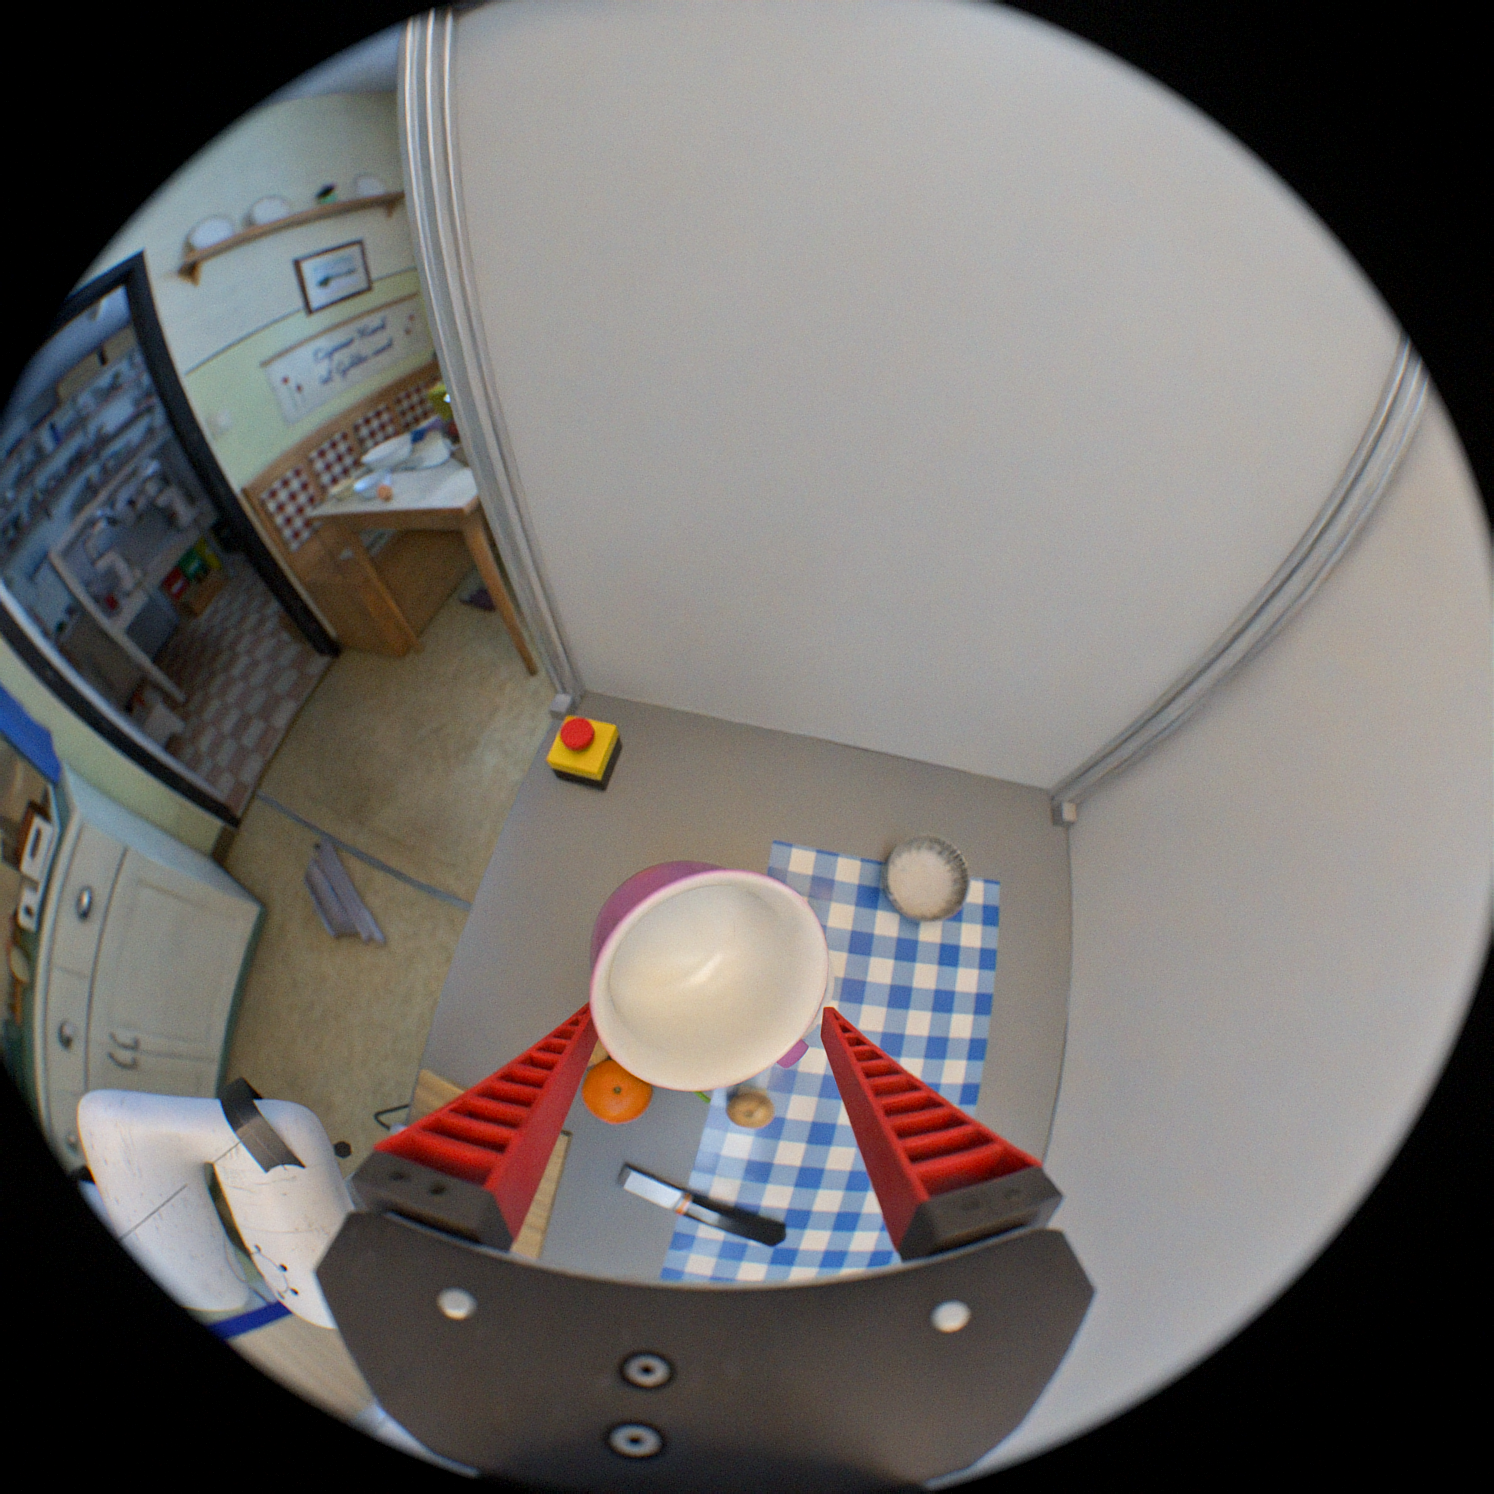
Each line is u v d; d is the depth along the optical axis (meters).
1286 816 0.194
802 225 0.154
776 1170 0.341
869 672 0.483
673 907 0.209
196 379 0.486
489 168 0.112
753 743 0.610
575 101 0.074
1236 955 0.210
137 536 1.127
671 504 0.361
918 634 0.419
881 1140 0.085
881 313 0.195
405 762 1.392
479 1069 0.381
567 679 0.579
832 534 0.352
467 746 1.436
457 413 0.274
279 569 1.200
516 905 0.486
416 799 1.324
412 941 1.088
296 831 1.219
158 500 0.947
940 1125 0.088
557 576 0.463
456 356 0.229
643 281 0.201
